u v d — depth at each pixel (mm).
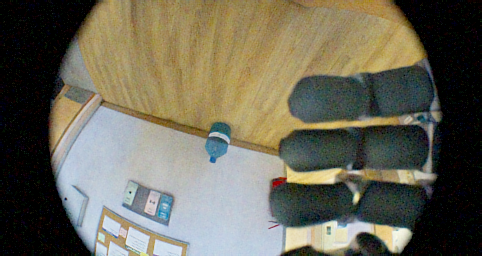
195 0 474
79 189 555
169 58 784
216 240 864
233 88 975
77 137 785
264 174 1378
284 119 1178
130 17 476
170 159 1165
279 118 1176
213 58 787
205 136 1428
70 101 794
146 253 578
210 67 843
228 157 1377
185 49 733
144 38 633
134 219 718
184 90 1025
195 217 935
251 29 616
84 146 798
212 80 931
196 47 723
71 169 584
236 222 1009
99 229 480
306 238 2145
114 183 804
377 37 433
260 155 1507
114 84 967
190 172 1161
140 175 963
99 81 913
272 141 1481
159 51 732
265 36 641
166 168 1100
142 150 1103
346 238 3890
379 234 993
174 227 822
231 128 1375
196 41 689
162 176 1044
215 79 922
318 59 692
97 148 879
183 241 774
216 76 901
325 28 525
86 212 490
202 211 986
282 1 460
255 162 1435
